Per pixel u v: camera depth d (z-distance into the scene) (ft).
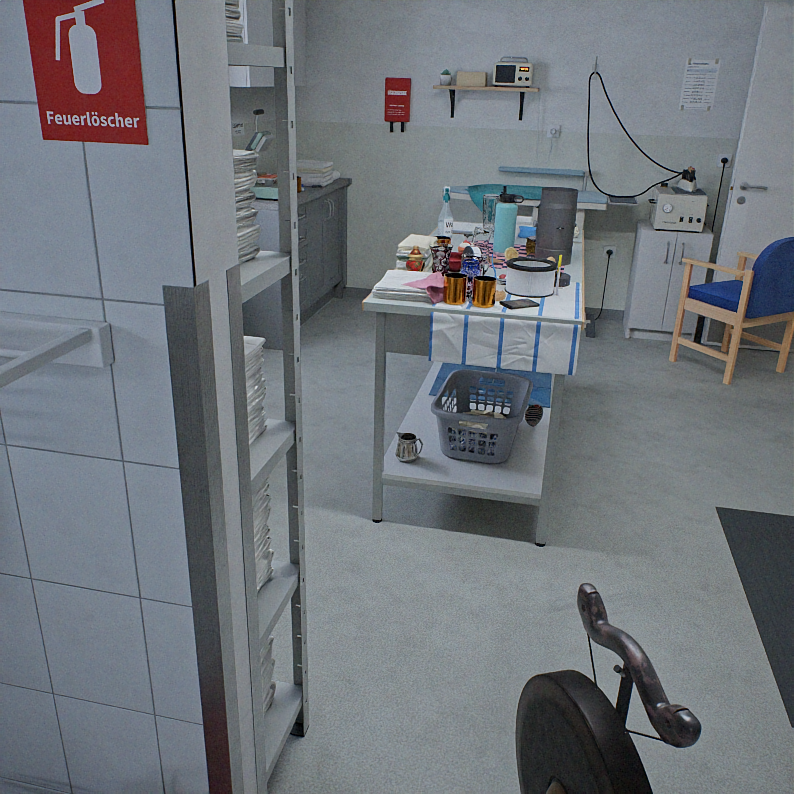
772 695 7.234
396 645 7.733
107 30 3.013
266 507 5.635
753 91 14.891
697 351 16.519
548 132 17.254
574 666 7.523
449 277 8.448
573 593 8.595
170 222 3.267
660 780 6.318
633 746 4.102
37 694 4.606
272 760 5.855
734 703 7.128
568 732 4.393
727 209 15.856
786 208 15.527
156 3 2.941
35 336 3.521
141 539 3.966
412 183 18.400
